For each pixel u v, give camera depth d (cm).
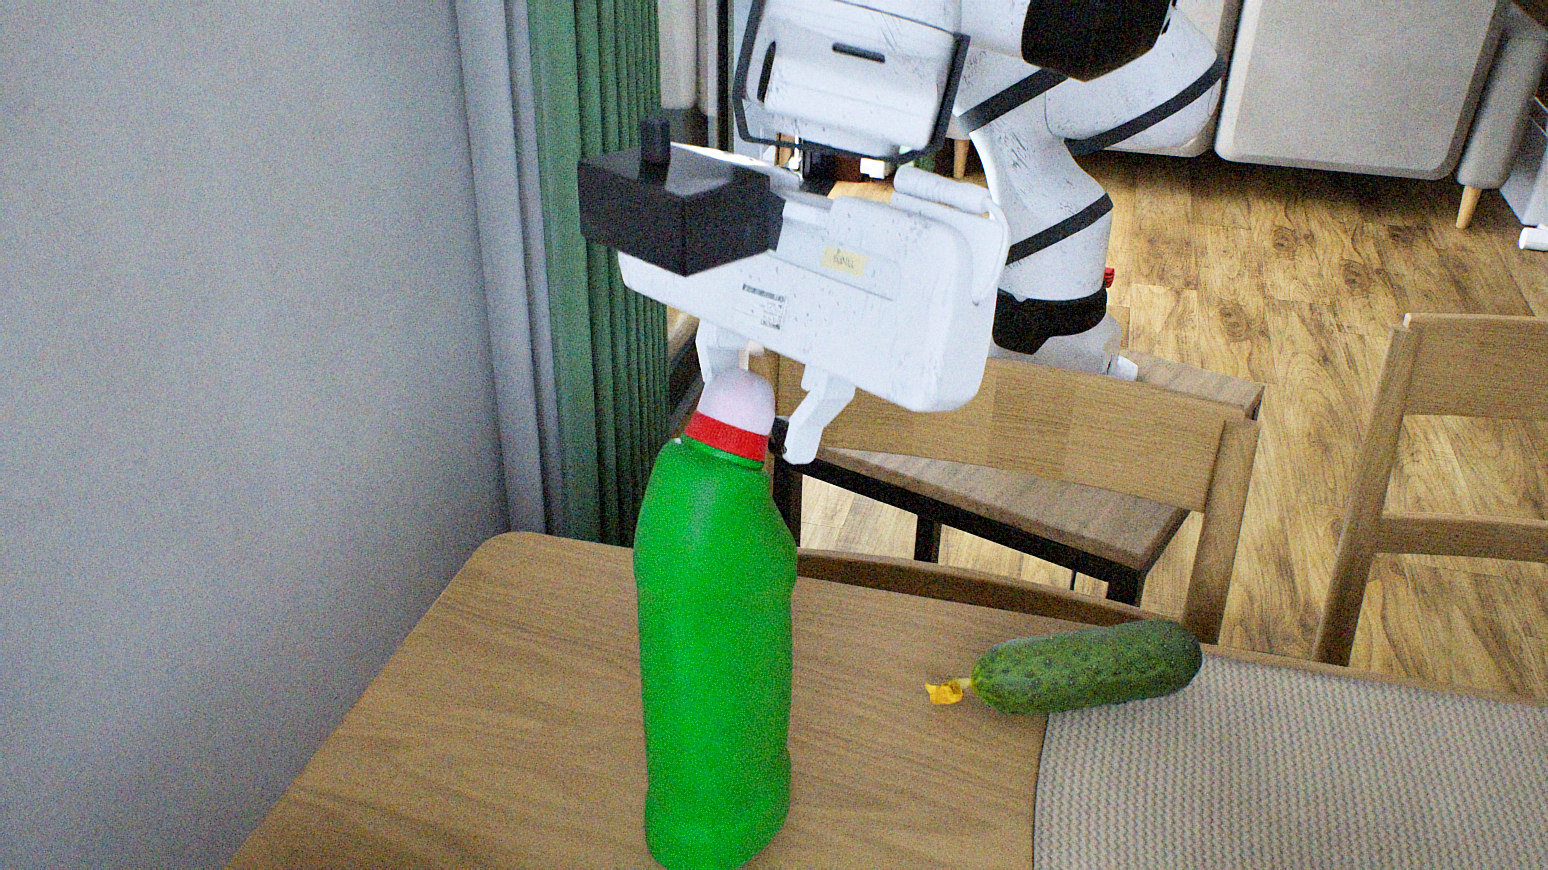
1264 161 350.0
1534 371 112.9
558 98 120.6
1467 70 322.8
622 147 128.6
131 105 88.1
